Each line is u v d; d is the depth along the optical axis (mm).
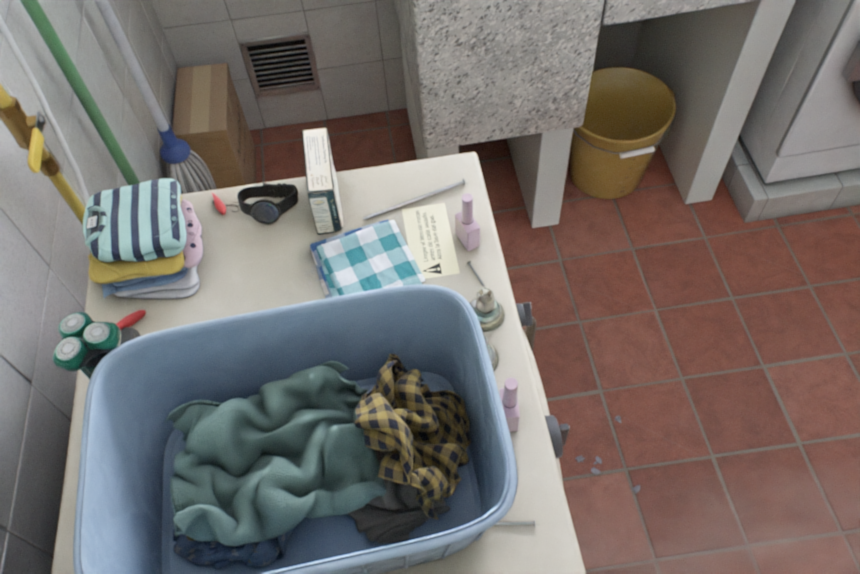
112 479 747
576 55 1664
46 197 1230
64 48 1276
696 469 1811
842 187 2120
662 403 1905
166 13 2109
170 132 1803
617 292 2086
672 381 1936
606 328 2027
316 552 804
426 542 657
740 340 1990
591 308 2062
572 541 801
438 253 1009
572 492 1795
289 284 994
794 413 1878
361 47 2289
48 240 1212
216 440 752
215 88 2103
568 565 788
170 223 953
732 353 1971
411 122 2374
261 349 829
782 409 1885
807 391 1907
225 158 2105
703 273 2106
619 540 1732
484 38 1588
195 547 788
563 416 1899
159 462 852
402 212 1050
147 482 814
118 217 961
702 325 2019
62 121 1344
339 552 803
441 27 1550
